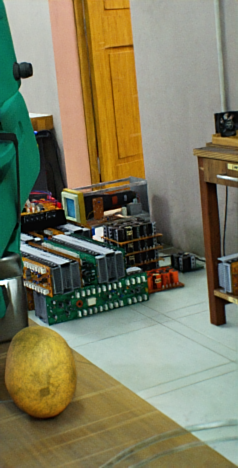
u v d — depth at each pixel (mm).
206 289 3251
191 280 3387
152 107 3897
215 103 3416
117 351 2717
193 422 2173
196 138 3593
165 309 3072
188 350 2660
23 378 426
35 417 446
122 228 3456
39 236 3477
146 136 3997
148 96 3914
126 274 3116
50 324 3032
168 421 425
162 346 2717
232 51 3248
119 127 5098
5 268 552
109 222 3861
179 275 3473
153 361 2602
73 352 532
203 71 3456
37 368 425
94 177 5061
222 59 3318
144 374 2511
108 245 3196
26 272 3092
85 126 4994
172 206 3882
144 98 3952
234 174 2577
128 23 5076
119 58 5057
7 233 528
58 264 2992
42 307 3055
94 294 3094
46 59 4963
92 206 3834
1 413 455
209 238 2788
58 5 4827
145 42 3855
